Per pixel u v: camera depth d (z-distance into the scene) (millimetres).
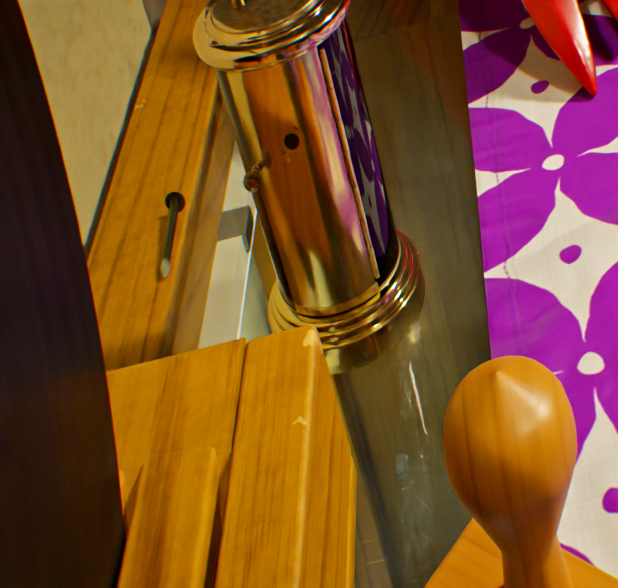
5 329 228
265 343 316
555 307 380
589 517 316
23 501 226
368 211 371
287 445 286
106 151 532
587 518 316
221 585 259
